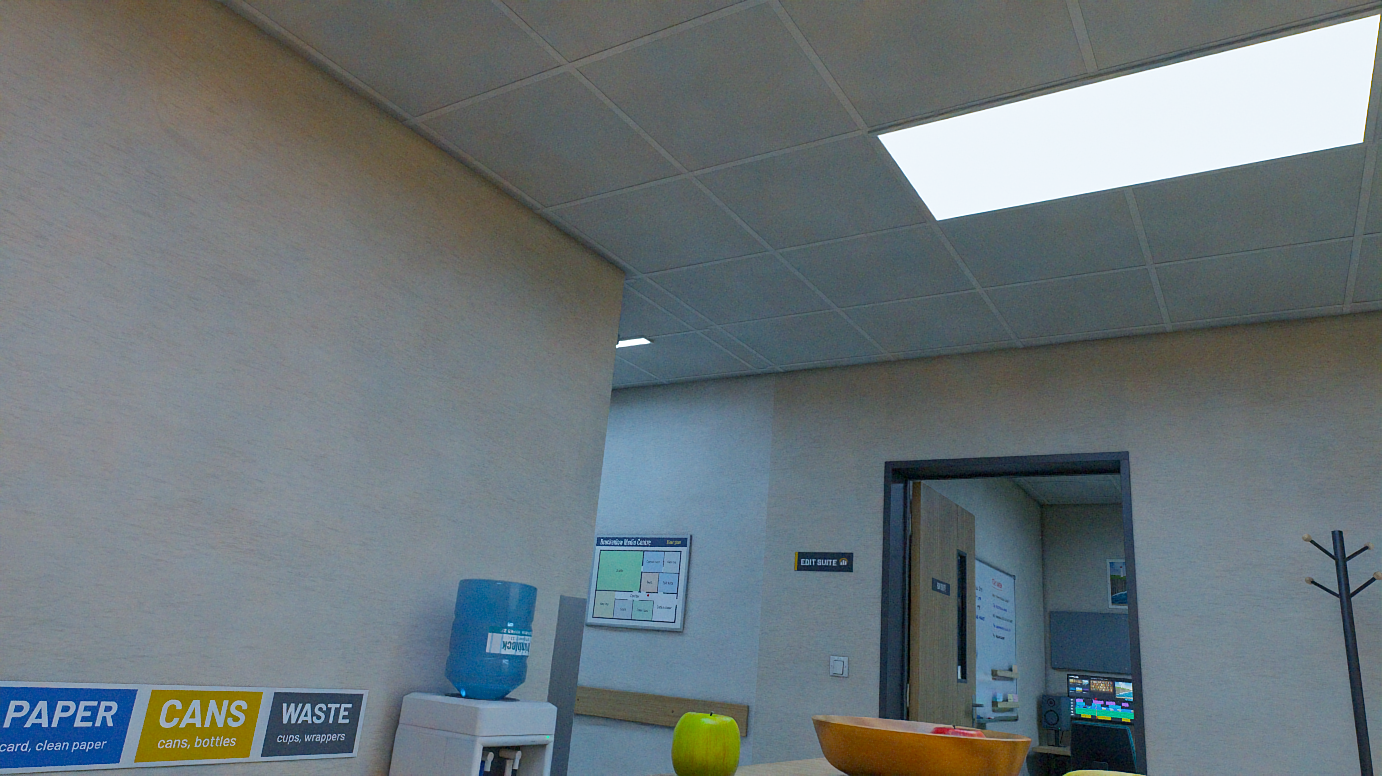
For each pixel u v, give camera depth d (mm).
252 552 2206
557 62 2377
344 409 2465
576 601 3216
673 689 4495
